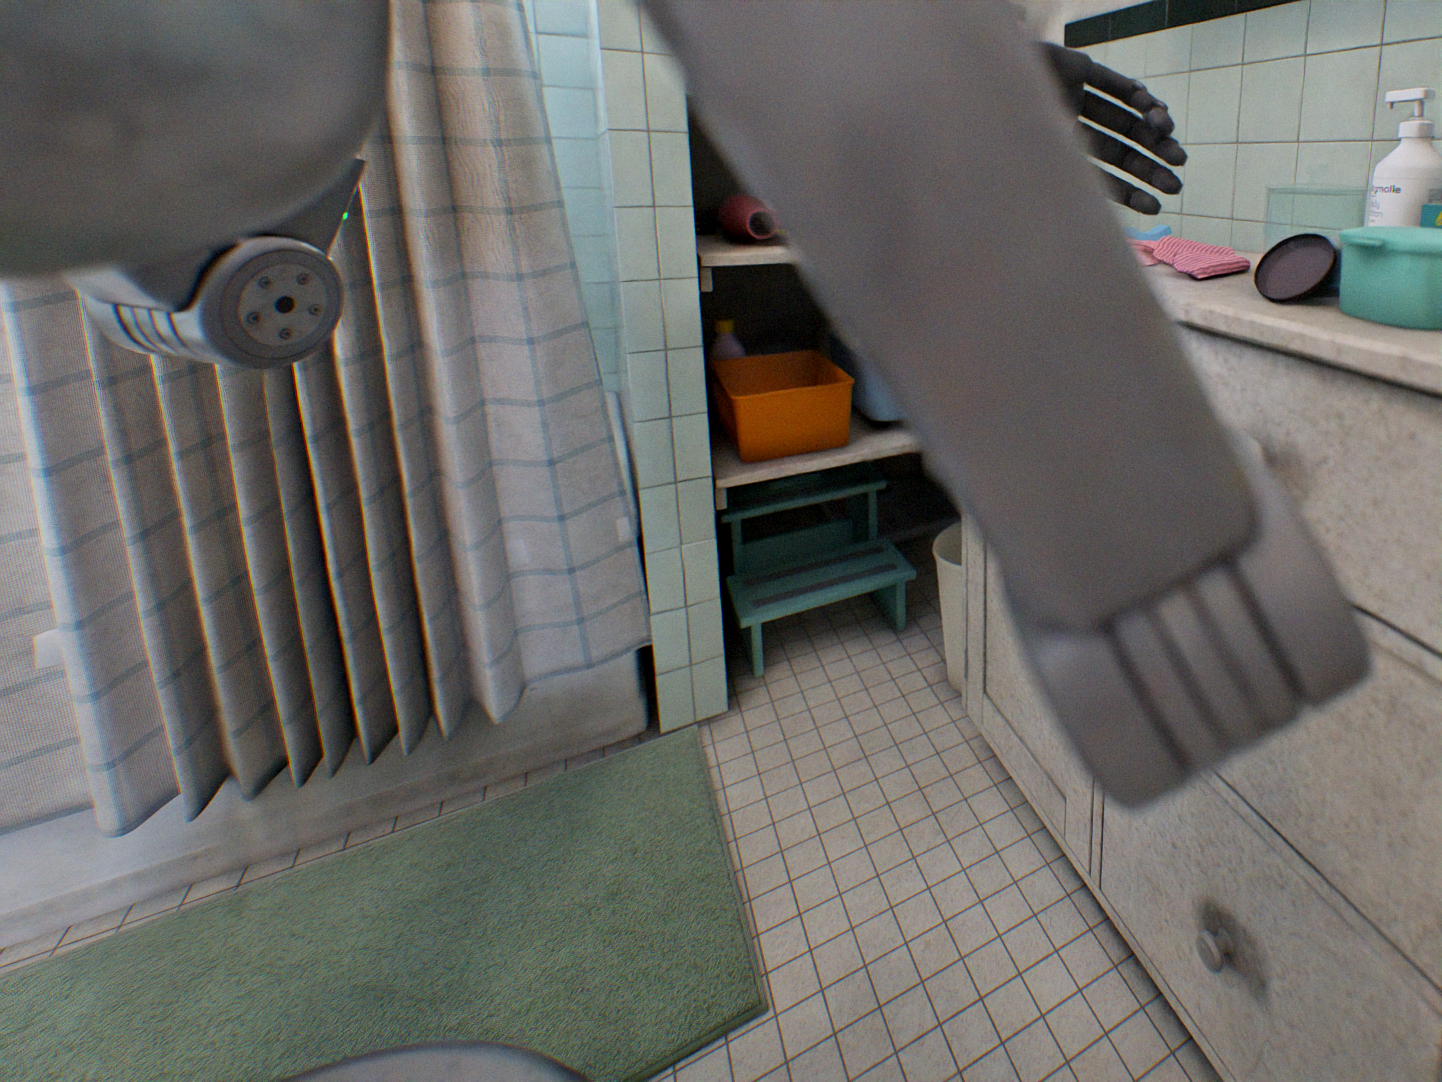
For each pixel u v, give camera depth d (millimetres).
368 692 983
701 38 181
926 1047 815
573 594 1128
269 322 613
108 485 861
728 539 1535
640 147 1086
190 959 881
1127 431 222
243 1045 798
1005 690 1083
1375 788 544
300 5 251
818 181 192
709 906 956
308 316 644
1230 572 244
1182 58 1161
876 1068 795
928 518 1966
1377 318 563
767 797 1129
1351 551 545
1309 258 659
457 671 1057
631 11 1051
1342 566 553
